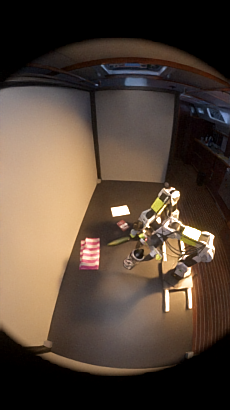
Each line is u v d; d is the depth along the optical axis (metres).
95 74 0.907
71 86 0.588
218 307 0.969
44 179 0.585
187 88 1.288
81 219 1.146
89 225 1.127
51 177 0.646
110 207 1.287
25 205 0.463
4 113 0.258
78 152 0.964
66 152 0.775
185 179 3.049
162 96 0.945
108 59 0.573
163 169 1.476
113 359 0.383
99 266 0.853
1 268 0.309
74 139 0.860
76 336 0.489
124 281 0.770
